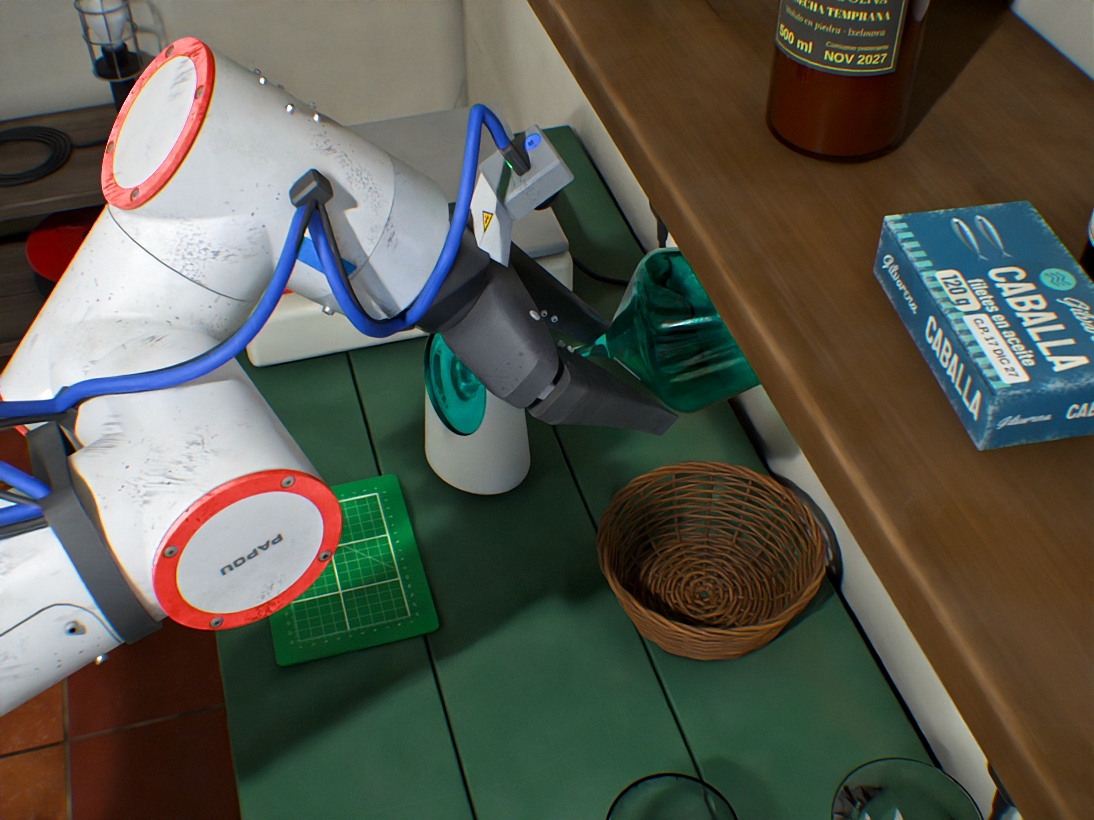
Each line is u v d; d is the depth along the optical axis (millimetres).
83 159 1998
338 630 1046
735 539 1102
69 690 2073
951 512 436
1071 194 571
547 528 1126
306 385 1262
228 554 502
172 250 547
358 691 1007
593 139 1565
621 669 1020
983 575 416
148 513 491
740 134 608
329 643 1037
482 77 2129
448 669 1021
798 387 483
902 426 466
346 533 1121
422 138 1412
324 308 617
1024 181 578
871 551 446
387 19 2166
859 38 541
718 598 1064
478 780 950
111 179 558
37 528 486
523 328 628
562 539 1117
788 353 495
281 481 494
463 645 1038
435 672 1026
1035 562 420
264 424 519
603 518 1043
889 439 461
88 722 2030
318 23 2137
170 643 2139
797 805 932
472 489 1140
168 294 553
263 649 1037
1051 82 641
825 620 1051
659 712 991
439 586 1082
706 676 1014
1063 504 438
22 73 2050
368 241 582
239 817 1909
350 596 1071
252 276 568
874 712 988
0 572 479
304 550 525
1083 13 648
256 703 1000
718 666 1020
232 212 544
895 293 511
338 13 2135
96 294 556
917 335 496
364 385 1262
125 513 491
